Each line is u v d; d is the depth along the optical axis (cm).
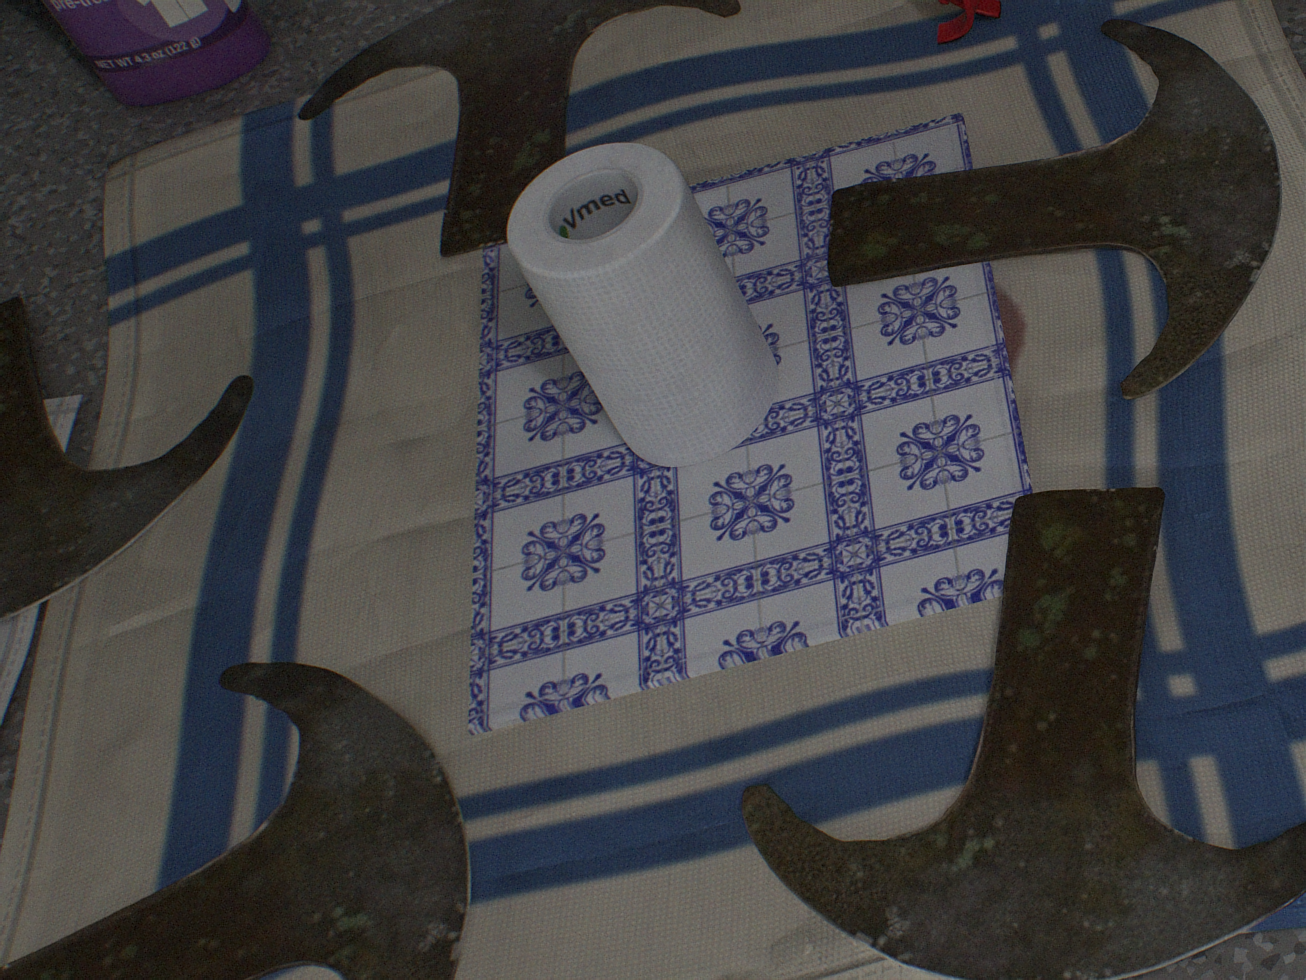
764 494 54.9
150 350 62.9
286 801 51.8
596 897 48.7
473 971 48.1
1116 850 46.9
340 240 64.4
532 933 48.5
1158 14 64.0
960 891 47.0
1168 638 50.3
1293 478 52.4
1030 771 48.4
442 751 52.1
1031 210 59.4
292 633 55.3
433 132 66.8
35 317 64.9
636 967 47.4
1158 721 48.9
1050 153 61.2
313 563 56.6
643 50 67.4
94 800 53.0
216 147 68.3
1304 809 46.8
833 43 65.9
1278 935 45.2
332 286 63.2
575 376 58.8
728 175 62.7
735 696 51.5
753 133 64.0
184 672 55.1
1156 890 46.1
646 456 55.9
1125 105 61.8
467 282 62.3
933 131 62.3
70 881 51.7
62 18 67.6
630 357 52.5
